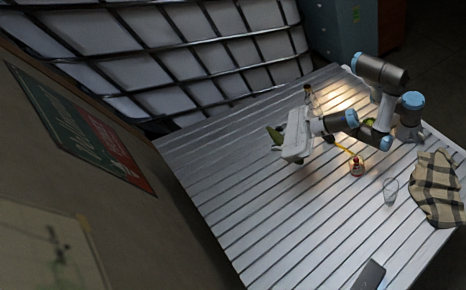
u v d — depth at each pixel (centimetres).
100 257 47.3
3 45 84.4
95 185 62.1
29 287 35.3
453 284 145.9
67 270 40.5
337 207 85.8
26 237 39.7
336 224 82.2
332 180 92.0
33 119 64.3
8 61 79.3
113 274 46.9
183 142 98.1
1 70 72.1
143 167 94.9
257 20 156.7
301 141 73.1
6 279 34.2
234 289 85.5
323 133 75.4
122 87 146.5
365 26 224.6
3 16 117.4
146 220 68.5
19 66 81.8
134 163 89.9
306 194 88.0
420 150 103.4
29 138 57.6
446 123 224.4
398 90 72.6
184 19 139.8
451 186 90.0
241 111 110.5
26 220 41.7
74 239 45.4
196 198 85.0
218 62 161.5
